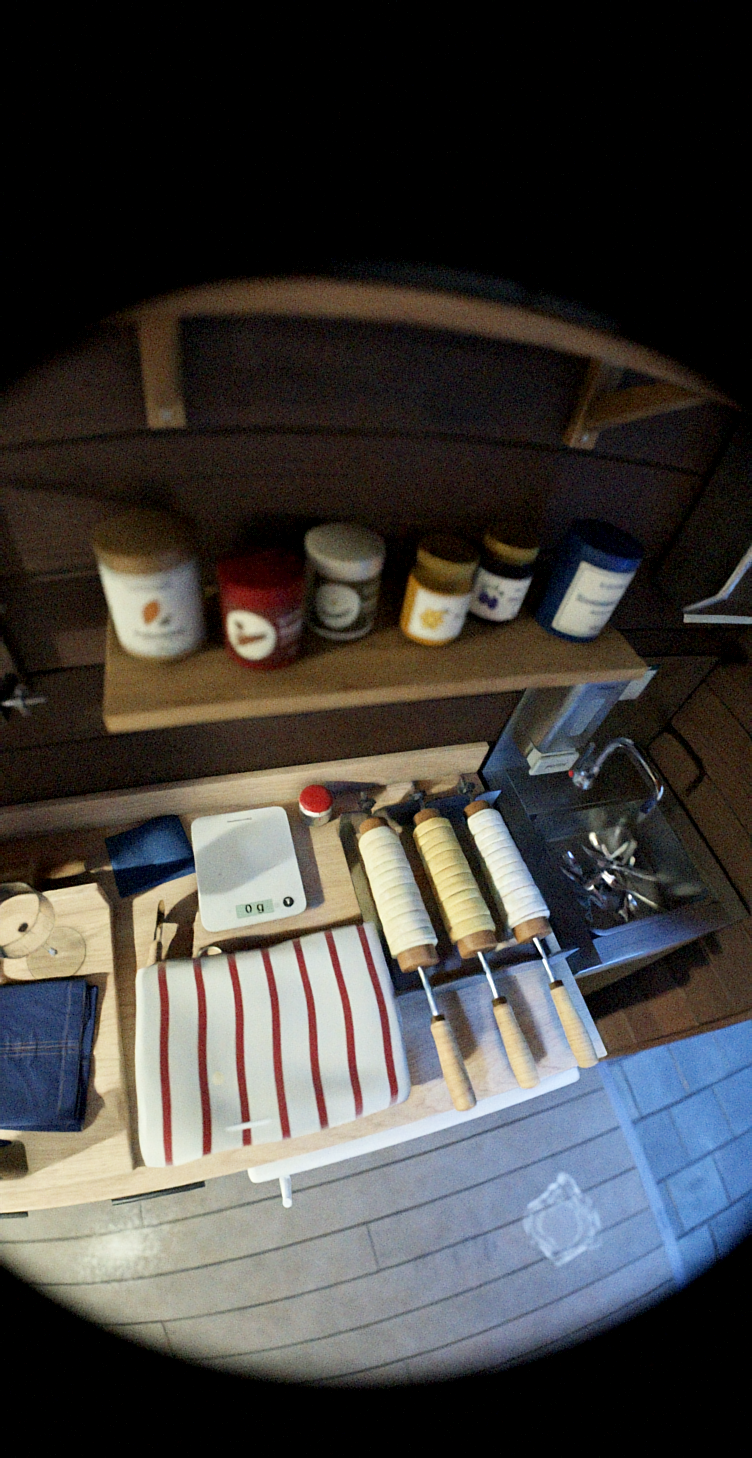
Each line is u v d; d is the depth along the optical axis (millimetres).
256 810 904
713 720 996
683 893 1046
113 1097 629
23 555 472
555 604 568
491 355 422
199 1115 592
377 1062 656
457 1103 636
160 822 870
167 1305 1095
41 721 661
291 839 880
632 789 1101
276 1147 639
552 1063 741
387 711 837
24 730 664
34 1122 583
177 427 417
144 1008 651
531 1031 765
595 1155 1426
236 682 484
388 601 589
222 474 466
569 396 469
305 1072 649
